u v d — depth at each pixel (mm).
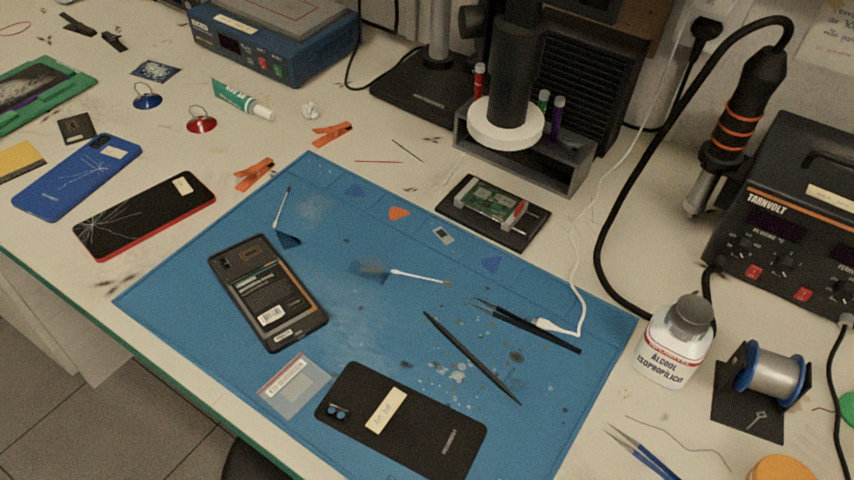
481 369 629
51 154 840
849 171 650
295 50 921
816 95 755
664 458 578
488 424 592
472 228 761
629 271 733
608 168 859
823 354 662
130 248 731
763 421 603
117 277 701
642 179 845
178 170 827
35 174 812
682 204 814
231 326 658
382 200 796
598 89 791
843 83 730
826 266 644
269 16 963
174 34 1061
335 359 635
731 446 588
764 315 695
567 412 603
